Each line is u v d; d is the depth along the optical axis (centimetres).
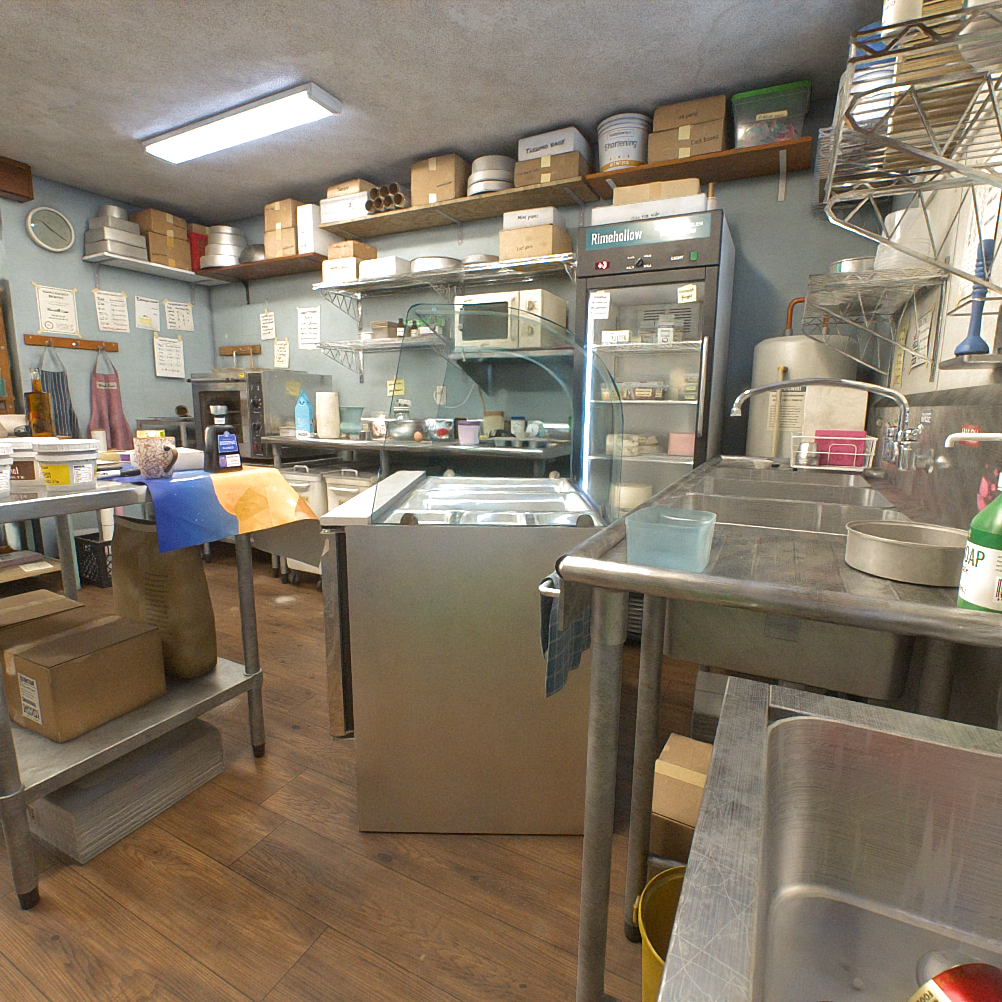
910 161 77.0
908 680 132.8
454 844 137.5
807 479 176.9
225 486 142.2
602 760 73.6
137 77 226.1
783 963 36.0
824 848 41.5
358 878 127.0
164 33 198.7
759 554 80.8
